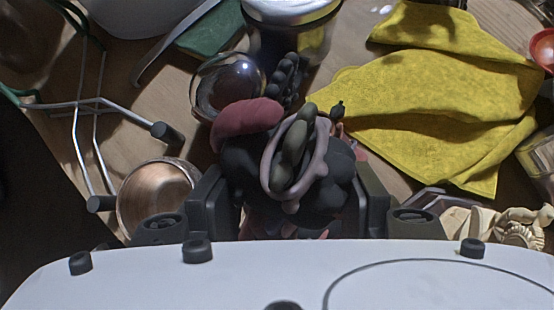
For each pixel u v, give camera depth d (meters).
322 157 0.102
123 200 0.308
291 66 0.133
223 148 0.110
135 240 0.081
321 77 0.358
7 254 1.099
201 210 0.096
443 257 0.060
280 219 0.137
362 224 0.104
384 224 0.103
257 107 0.097
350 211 0.119
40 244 1.123
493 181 0.385
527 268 0.059
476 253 0.059
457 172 0.370
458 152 0.368
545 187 0.344
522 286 0.052
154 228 0.088
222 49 0.326
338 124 0.205
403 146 0.375
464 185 0.367
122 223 0.298
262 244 0.063
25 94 0.291
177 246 0.063
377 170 0.381
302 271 0.052
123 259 0.057
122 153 0.348
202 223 0.098
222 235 0.110
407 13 0.333
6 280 1.117
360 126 0.368
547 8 0.357
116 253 0.060
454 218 0.339
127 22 0.266
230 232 0.123
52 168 1.076
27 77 0.304
